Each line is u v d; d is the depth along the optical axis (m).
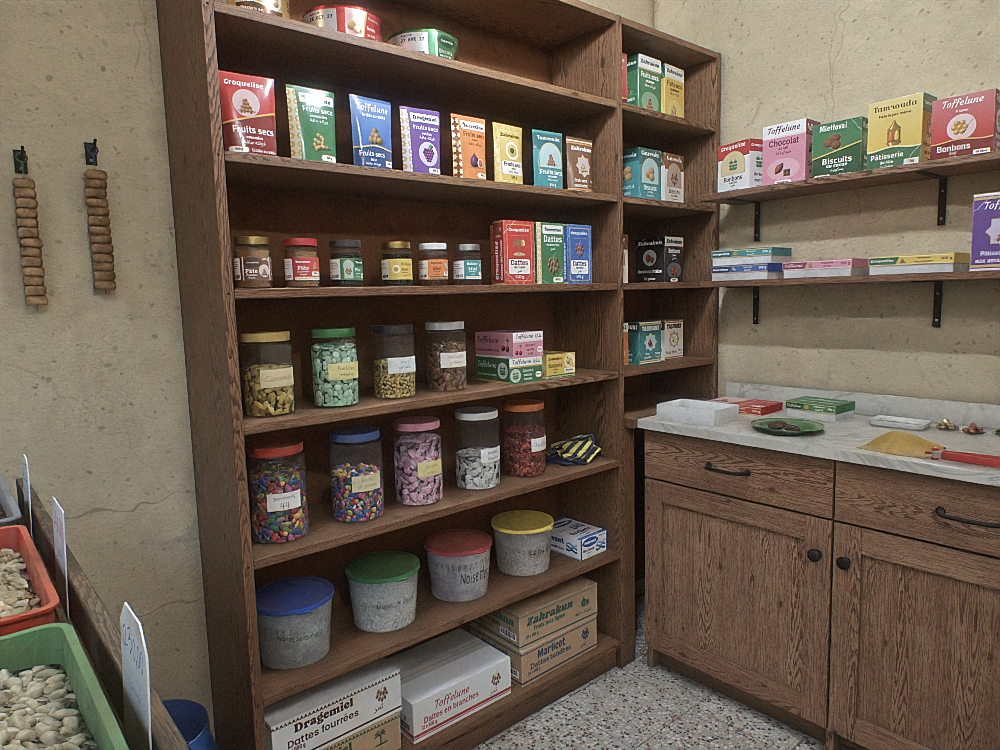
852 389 2.238
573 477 2.115
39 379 1.452
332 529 1.655
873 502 1.708
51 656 0.650
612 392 2.252
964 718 1.604
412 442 1.808
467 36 2.098
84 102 1.470
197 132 1.410
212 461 1.544
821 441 1.837
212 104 1.347
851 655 1.787
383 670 1.768
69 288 1.476
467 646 2.100
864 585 1.752
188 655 1.693
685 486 2.148
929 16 1.974
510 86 1.876
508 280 1.952
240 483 1.436
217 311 1.420
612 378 2.204
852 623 1.777
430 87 1.865
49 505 1.480
